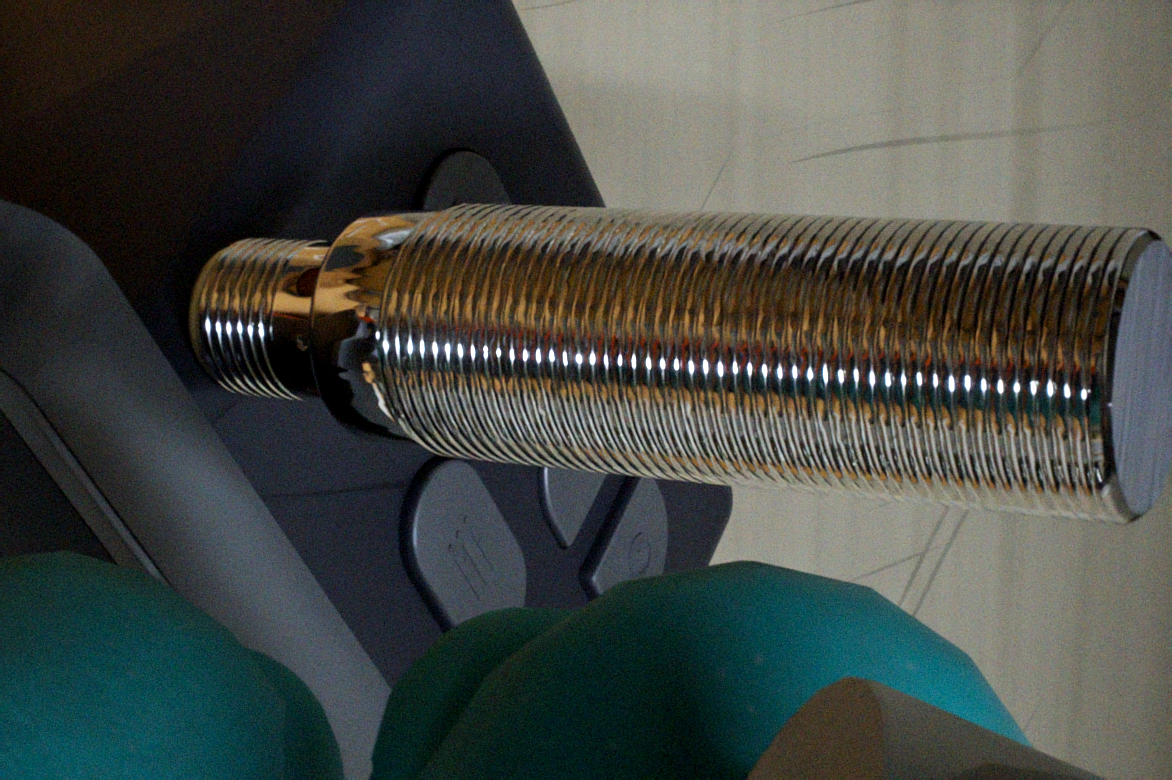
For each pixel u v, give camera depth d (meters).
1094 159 0.269
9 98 0.189
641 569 0.216
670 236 0.137
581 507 0.207
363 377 0.146
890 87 0.283
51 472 0.131
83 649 0.087
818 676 0.073
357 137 0.174
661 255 0.135
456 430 0.145
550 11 0.310
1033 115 0.273
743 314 0.131
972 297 0.124
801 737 0.054
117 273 0.163
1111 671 0.272
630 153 0.304
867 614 0.075
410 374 0.143
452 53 0.185
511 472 0.197
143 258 0.163
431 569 0.185
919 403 0.125
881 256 0.129
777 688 0.073
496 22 0.190
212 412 0.161
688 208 0.300
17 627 0.087
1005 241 0.126
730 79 0.296
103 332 0.134
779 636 0.074
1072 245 0.124
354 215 0.174
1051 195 0.273
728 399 0.131
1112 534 0.271
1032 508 0.126
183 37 0.185
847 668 0.074
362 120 0.174
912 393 0.125
